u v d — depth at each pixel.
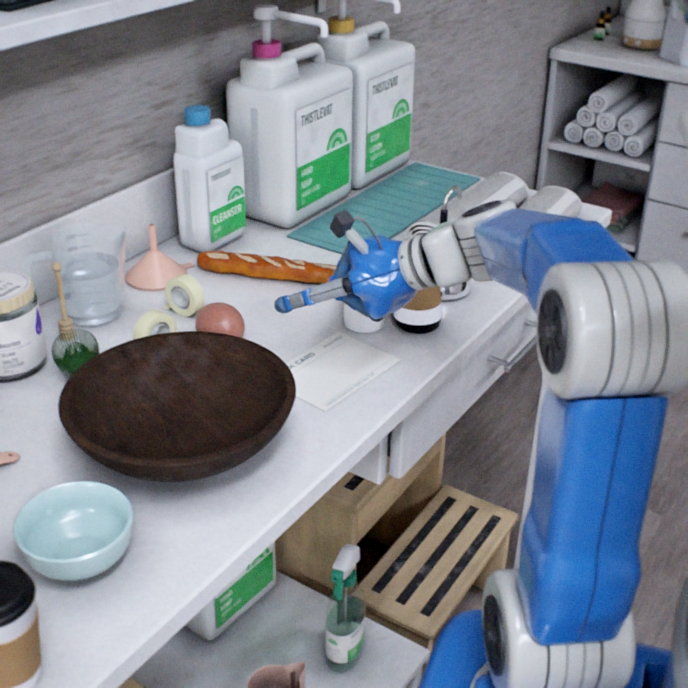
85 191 1.322
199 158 1.357
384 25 1.660
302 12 1.612
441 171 1.742
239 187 1.437
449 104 2.184
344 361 1.182
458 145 2.291
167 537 0.909
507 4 2.282
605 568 0.721
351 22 1.549
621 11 2.979
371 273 1.035
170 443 1.018
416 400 1.139
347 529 1.683
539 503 0.738
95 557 0.822
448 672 0.924
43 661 0.778
